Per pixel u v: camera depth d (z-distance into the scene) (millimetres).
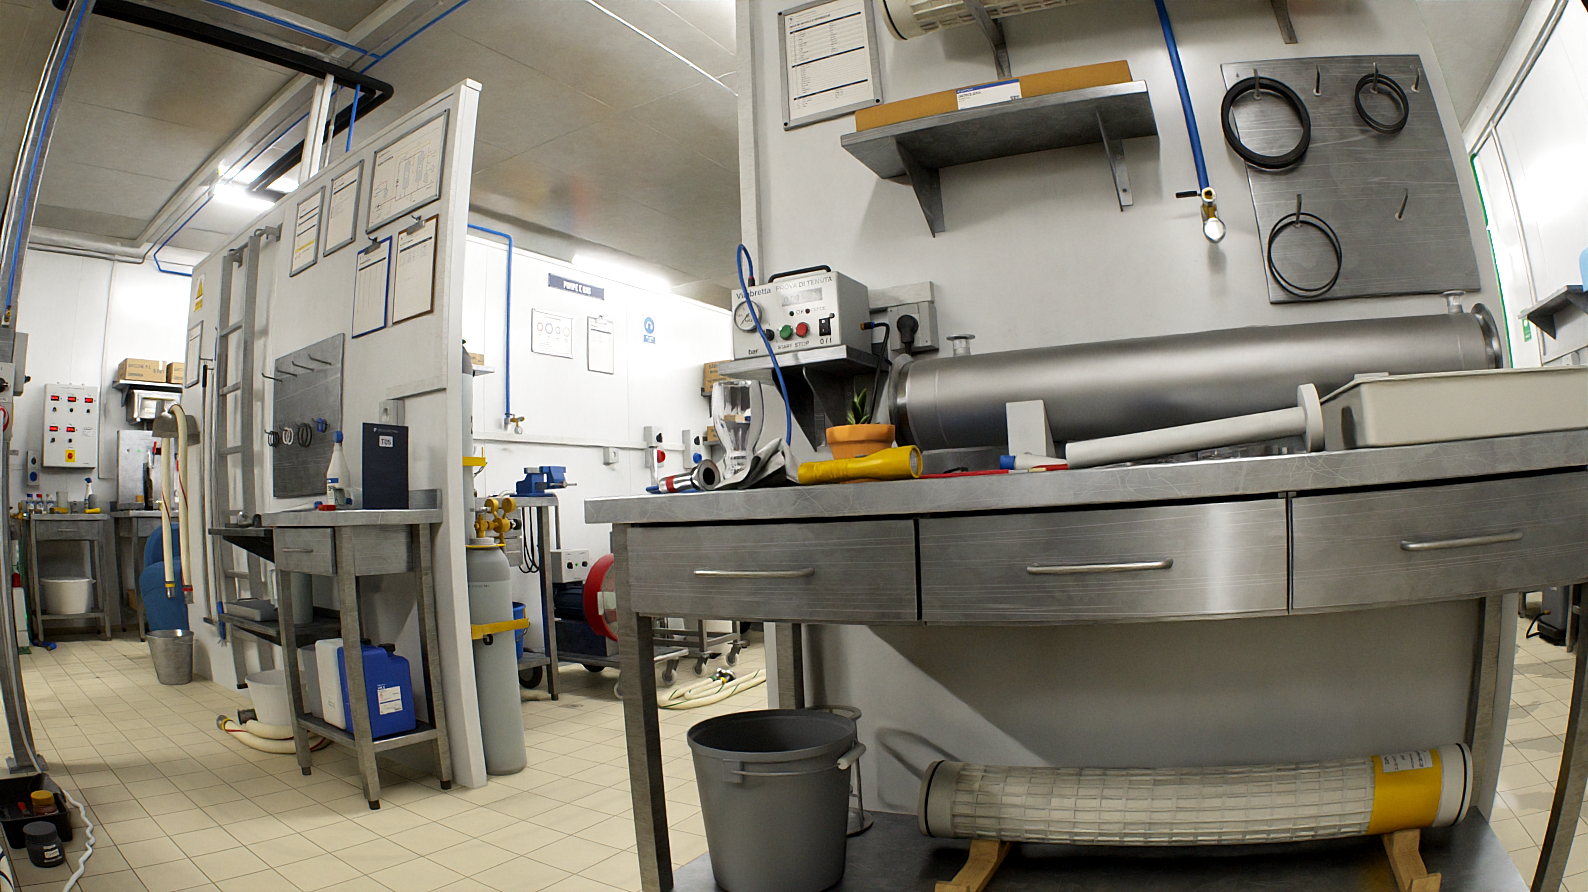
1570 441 586
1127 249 1409
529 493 3470
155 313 4978
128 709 2576
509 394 4097
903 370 1391
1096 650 1421
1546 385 609
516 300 4202
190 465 3482
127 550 4686
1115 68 1243
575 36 3423
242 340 2899
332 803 1977
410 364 2406
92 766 1812
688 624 4606
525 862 1731
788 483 1187
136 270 4788
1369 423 729
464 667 2277
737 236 6691
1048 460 1116
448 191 2324
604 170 5102
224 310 3089
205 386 3301
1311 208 1215
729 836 1205
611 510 1223
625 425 4952
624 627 1245
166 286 5061
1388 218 1136
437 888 1532
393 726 2106
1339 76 1165
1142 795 1170
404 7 2909
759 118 1803
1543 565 612
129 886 1160
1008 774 1309
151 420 4817
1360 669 1166
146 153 3494
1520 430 631
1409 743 1098
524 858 1754
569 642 3760
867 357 1545
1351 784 993
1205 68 1318
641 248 6842
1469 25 2519
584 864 1743
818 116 1714
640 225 6253
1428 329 949
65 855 1157
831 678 1681
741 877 1200
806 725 1423
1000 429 1308
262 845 1588
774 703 1744
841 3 1697
